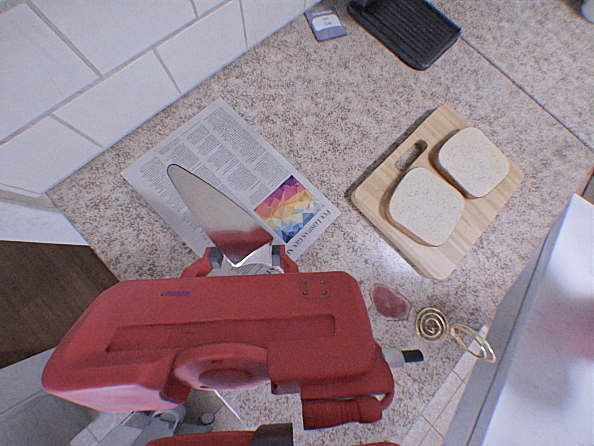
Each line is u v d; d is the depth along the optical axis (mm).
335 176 318
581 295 347
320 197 309
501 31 406
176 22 243
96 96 240
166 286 143
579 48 416
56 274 1078
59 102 219
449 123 335
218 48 305
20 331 1017
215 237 183
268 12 320
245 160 311
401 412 265
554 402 311
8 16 158
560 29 421
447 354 283
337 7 382
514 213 332
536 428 302
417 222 285
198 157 305
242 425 1021
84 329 112
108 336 113
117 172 293
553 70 398
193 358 96
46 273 1075
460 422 330
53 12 173
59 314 1045
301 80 346
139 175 293
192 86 321
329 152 325
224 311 128
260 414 252
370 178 305
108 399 97
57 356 99
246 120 324
